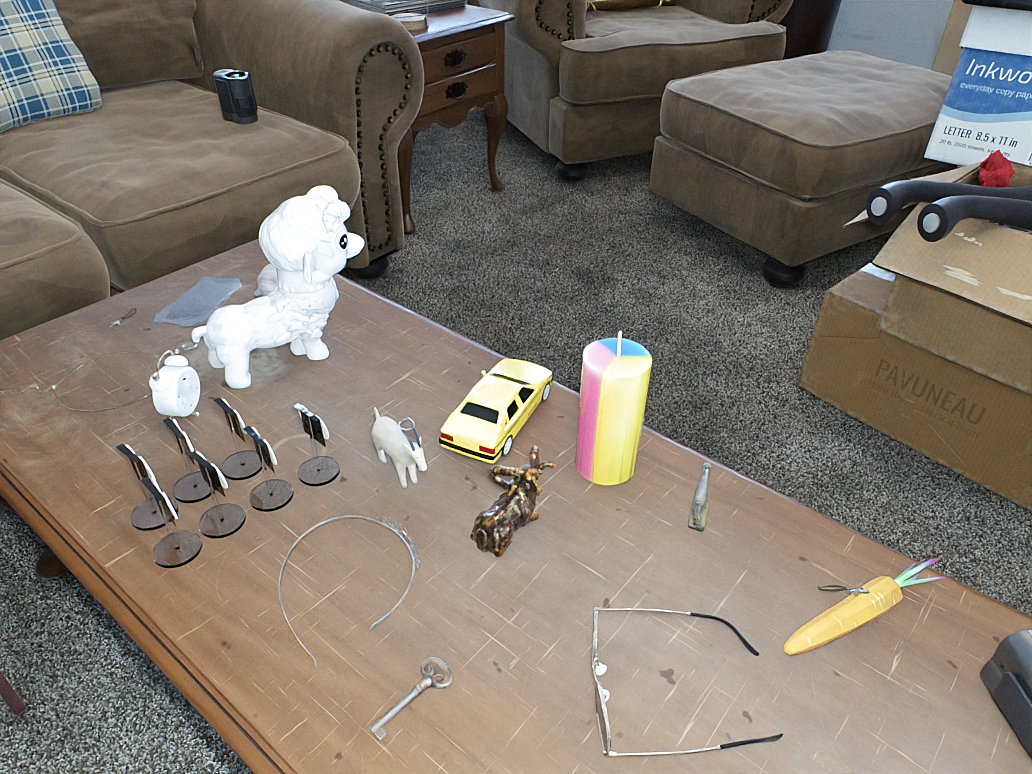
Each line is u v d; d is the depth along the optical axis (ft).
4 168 4.604
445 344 3.389
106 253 4.165
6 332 3.743
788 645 2.096
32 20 4.816
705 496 2.477
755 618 2.251
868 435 4.868
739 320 5.945
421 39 6.168
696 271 6.584
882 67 6.767
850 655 2.157
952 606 2.297
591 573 2.375
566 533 2.506
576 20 7.292
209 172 4.517
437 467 2.751
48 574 3.834
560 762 1.903
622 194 7.898
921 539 4.177
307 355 3.263
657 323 5.904
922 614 2.272
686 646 2.172
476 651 2.150
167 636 2.181
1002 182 4.198
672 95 6.509
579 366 5.442
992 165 4.179
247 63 5.609
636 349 2.508
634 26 7.752
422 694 2.044
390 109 5.619
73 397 3.051
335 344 3.377
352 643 2.166
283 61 5.371
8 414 2.962
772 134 5.729
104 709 3.327
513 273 6.523
